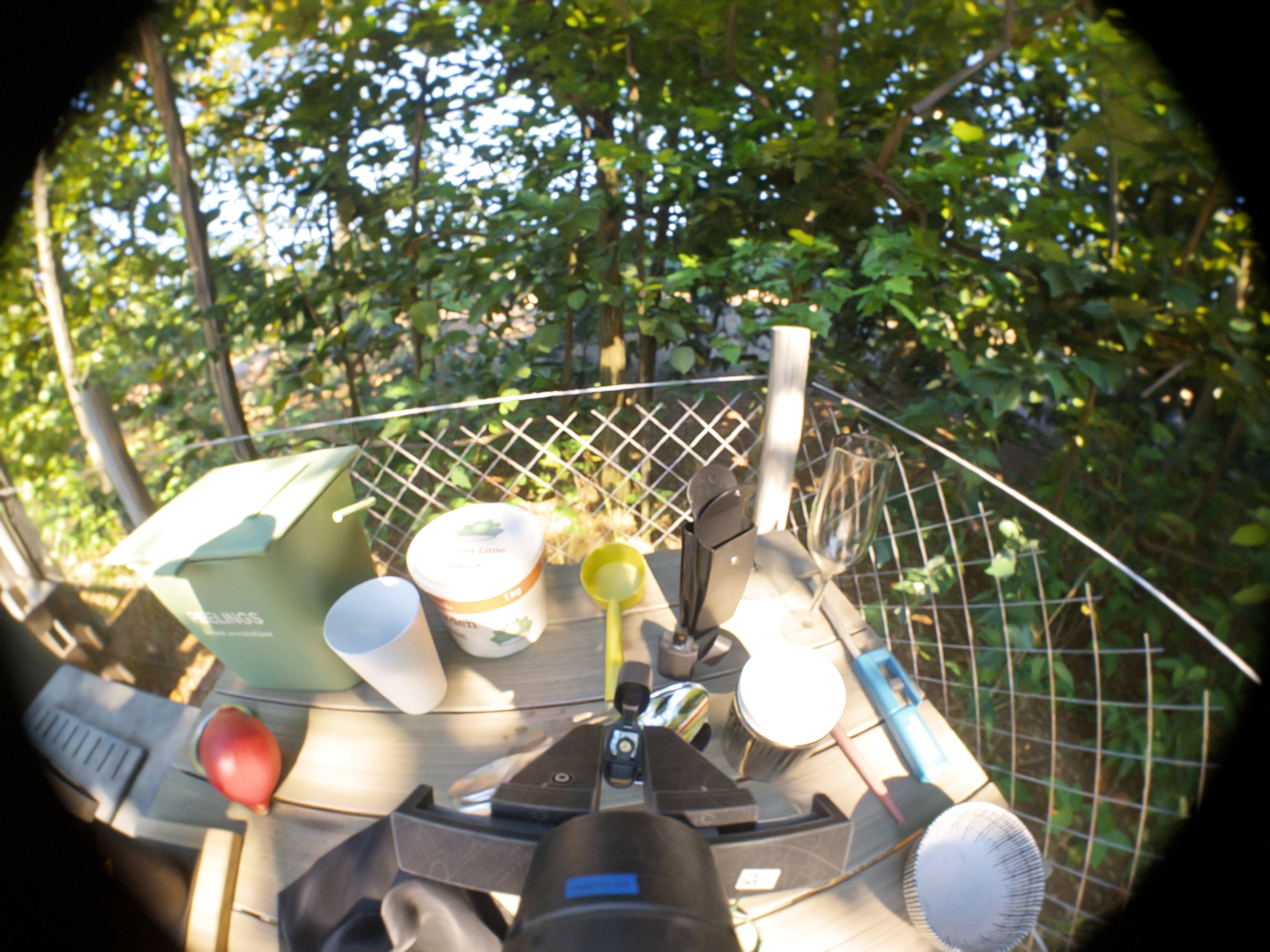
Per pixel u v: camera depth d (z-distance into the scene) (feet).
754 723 0.636
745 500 1.031
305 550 0.747
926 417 2.222
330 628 0.746
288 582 0.686
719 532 1.048
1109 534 2.098
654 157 2.643
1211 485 1.284
